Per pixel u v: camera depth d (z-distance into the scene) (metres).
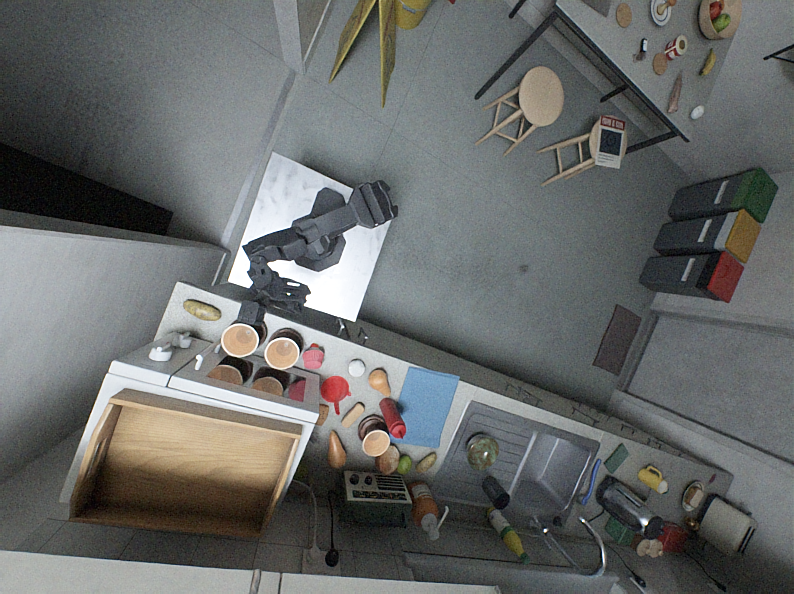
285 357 0.833
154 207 1.457
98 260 0.670
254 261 0.528
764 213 2.089
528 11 1.828
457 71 1.807
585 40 1.234
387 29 1.294
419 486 1.059
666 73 1.362
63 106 1.306
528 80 1.462
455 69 1.802
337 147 1.670
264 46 1.497
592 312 2.430
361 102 1.672
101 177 1.383
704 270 2.095
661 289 2.457
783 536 1.568
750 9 1.403
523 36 1.900
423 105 1.777
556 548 1.264
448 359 1.651
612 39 1.247
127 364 0.553
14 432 0.625
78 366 0.748
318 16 1.428
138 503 0.582
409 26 1.661
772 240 2.057
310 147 1.629
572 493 1.360
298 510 0.908
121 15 1.318
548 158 2.090
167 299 1.088
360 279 1.054
